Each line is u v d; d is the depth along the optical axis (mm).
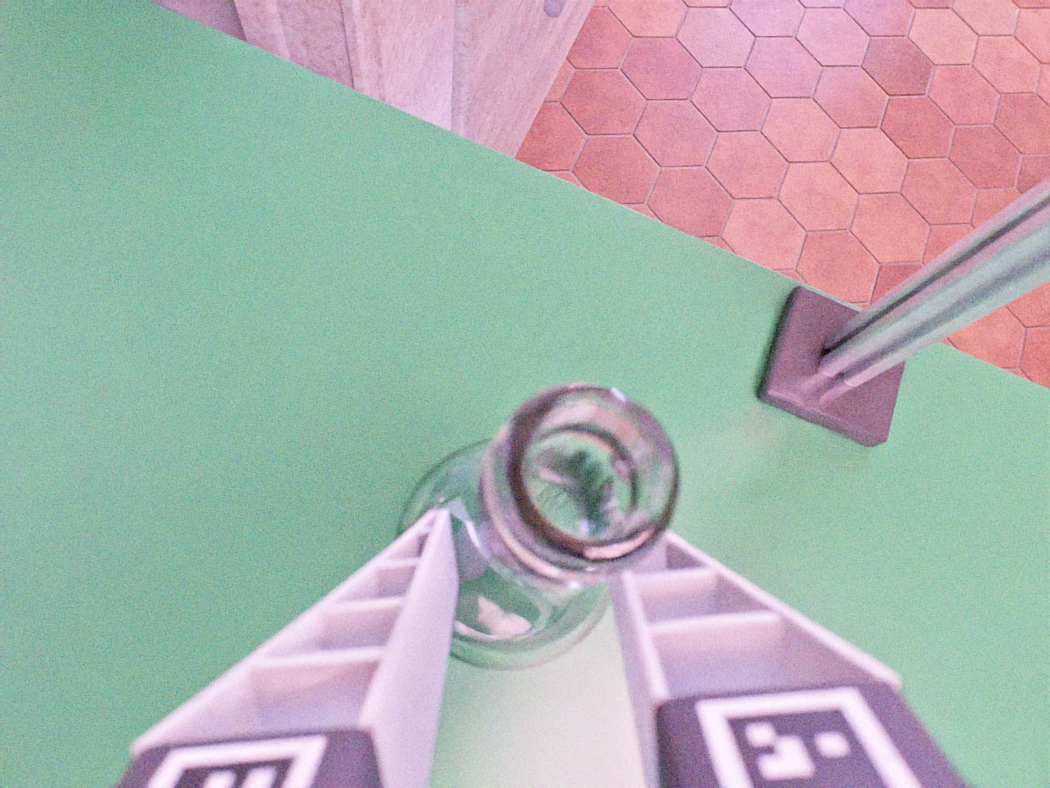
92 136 329
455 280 333
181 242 320
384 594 133
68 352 299
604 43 1508
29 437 287
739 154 1470
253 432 299
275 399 305
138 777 82
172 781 80
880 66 1595
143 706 264
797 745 76
